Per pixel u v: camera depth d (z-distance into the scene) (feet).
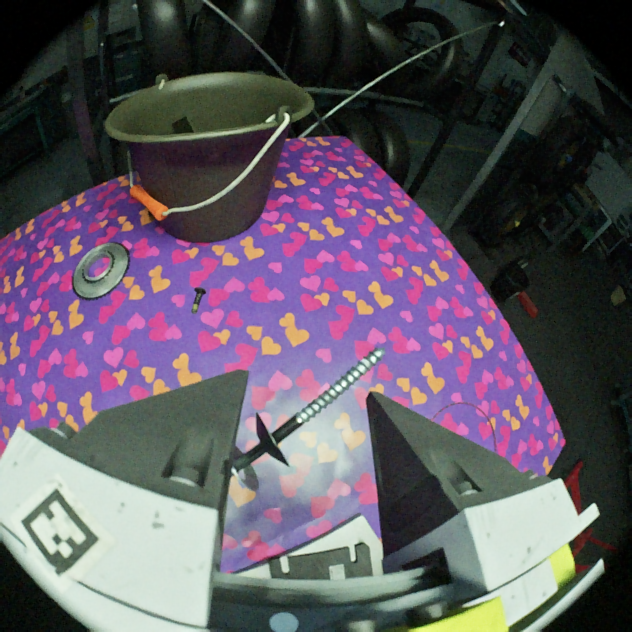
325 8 1.401
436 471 0.186
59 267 1.228
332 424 1.203
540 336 5.751
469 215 6.236
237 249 1.537
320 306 1.472
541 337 5.746
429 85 2.847
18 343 0.951
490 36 1.756
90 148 1.474
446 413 1.329
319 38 1.713
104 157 5.718
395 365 1.402
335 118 3.726
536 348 5.516
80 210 1.453
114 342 1.143
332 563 0.826
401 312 1.564
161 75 1.022
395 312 1.555
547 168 3.666
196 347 1.236
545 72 2.193
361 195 2.007
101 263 1.312
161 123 1.246
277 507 0.984
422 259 1.812
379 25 1.795
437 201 7.244
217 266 1.459
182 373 1.165
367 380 1.334
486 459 0.207
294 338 1.360
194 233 1.410
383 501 0.235
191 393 0.230
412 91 3.111
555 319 6.283
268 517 0.955
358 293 1.561
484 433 1.311
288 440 1.133
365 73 3.435
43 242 1.269
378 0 6.342
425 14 2.037
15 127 3.708
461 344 1.554
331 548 0.885
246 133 0.916
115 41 3.808
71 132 5.828
